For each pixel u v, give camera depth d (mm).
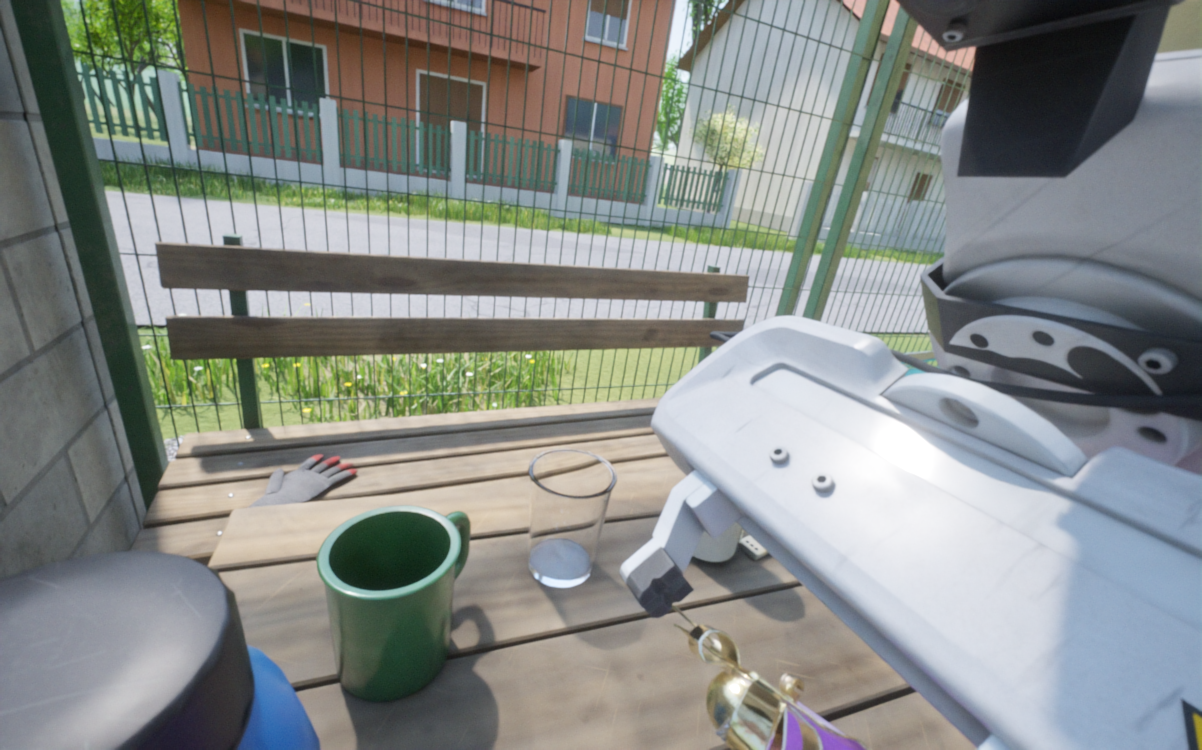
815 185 1885
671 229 11007
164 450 1214
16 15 823
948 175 144
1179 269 115
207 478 935
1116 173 111
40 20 835
